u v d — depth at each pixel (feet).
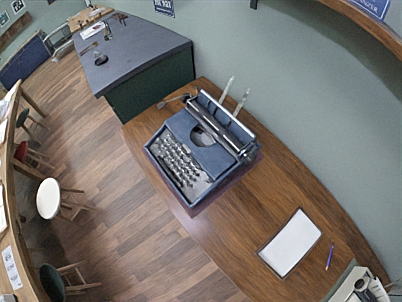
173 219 4.110
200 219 1.956
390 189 1.080
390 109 0.811
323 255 1.633
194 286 3.349
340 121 1.389
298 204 1.966
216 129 1.851
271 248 1.725
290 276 1.573
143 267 3.553
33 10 5.327
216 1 1.586
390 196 1.099
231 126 1.917
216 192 2.064
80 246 3.685
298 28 1.141
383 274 1.221
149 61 2.289
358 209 1.664
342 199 1.894
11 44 5.649
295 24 1.134
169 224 4.052
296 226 1.811
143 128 2.524
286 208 1.957
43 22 7.074
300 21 1.071
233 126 1.899
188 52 2.689
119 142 5.104
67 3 7.517
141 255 3.693
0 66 5.837
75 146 5.126
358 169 1.442
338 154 1.630
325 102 1.432
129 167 4.737
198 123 2.056
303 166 2.181
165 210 4.207
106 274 3.390
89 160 4.871
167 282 3.392
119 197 4.360
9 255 1.270
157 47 2.421
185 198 1.958
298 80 1.560
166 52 2.359
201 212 1.992
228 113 1.889
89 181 4.564
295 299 1.414
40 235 3.669
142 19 3.130
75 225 3.646
